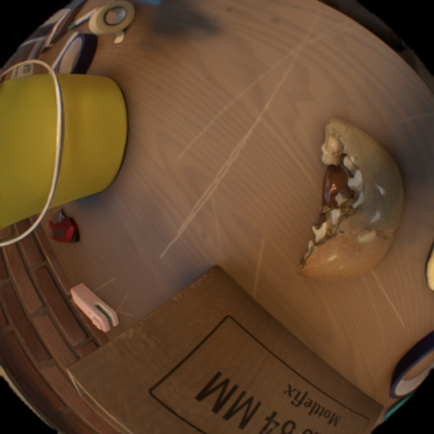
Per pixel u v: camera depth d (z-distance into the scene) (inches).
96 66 8.96
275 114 5.72
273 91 5.53
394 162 4.01
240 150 6.54
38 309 15.50
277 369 5.78
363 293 5.59
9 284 14.50
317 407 4.96
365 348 5.77
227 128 6.55
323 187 5.27
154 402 3.72
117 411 3.12
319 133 5.27
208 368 5.02
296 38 4.59
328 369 6.46
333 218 4.94
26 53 24.71
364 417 4.60
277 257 6.82
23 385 8.46
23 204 5.93
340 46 4.02
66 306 17.67
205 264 8.33
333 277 5.21
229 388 4.77
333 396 5.48
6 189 4.82
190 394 4.25
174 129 7.51
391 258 4.94
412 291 4.62
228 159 6.81
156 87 7.42
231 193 7.07
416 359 3.71
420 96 3.13
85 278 14.76
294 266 6.60
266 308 7.48
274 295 7.19
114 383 3.65
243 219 7.09
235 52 5.64
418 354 3.82
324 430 4.11
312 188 5.77
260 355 5.97
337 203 5.16
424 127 3.45
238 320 6.64
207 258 8.21
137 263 10.51
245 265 7.47
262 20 4.80
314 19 3.99
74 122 6.35
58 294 17.86
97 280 13.61
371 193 4.01
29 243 18.61
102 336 18.05
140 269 10.51
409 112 3.62
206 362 5.13
